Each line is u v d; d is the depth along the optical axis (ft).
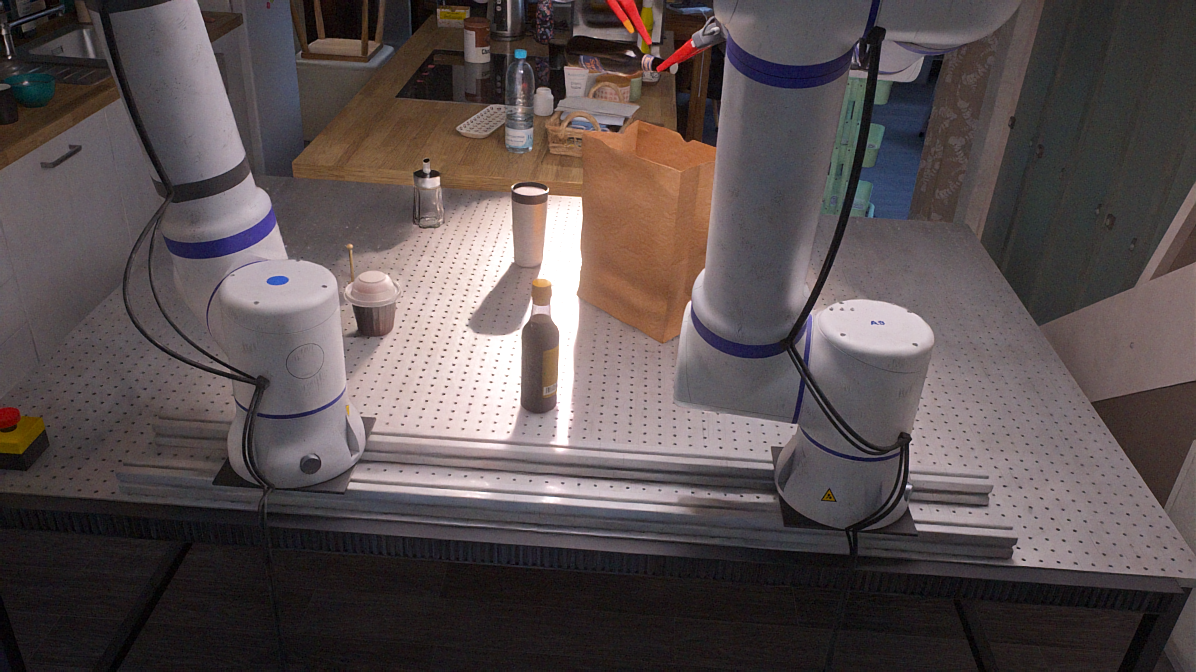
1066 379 6.254
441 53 11.929
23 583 8.159
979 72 13.286
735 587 8.574
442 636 7.915
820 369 4.375
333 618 8.016
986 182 13.071
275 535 4.730
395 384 5.782
